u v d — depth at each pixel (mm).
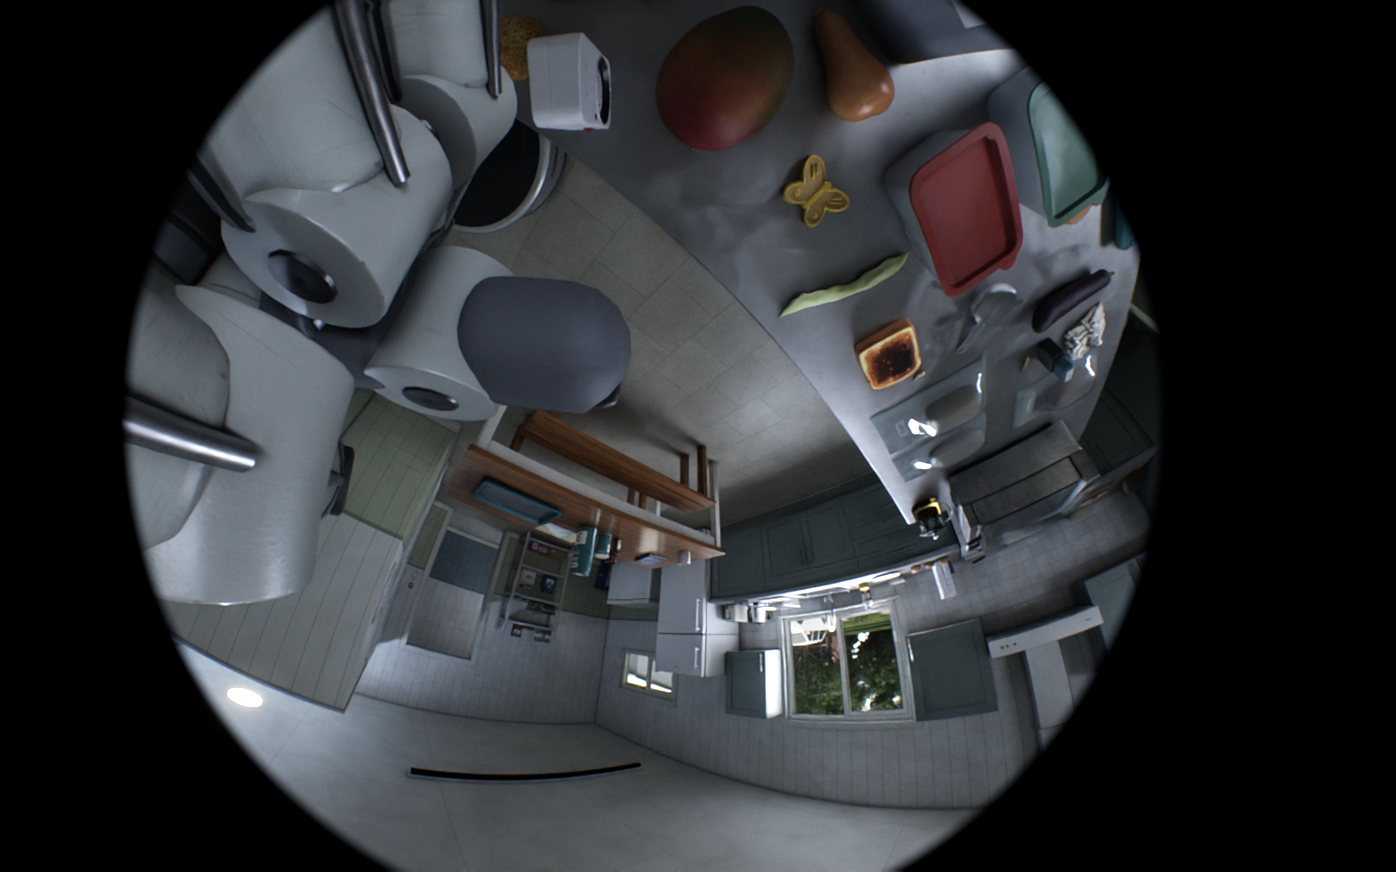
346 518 1396
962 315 349
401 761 1213
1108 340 260
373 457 1682
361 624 1174
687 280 1267
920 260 308
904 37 107
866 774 1199
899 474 725
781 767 1683
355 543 1373
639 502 2438
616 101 230
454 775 1273
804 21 142
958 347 395
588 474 2687
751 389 1730
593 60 158
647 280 1284
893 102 179
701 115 184
